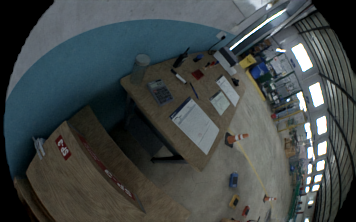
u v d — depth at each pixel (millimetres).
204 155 605
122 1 130
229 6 378
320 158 9311
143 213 241
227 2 329
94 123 408
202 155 598
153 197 449
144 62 383
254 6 398
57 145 166
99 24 155
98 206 185
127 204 230
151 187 462
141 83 533
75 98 318
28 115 92
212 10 383
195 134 611
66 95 256
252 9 451
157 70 610
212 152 641
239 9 423
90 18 112
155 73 596
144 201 422
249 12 502
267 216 2362
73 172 178
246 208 1845
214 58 1051
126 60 418
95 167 224
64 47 117
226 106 852
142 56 386
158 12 258
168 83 622
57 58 119
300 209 12182
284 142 5656
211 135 671
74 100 320
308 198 11717
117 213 205
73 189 161
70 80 230
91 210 168
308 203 10494
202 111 690
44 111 175
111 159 411
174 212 468
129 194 315
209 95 781
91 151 311
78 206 149
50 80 141
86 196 177
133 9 184
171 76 650
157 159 1121
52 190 112
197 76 756
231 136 2071
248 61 3910
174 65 668
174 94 621
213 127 700
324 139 7808
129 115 872
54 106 220
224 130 755
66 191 144
